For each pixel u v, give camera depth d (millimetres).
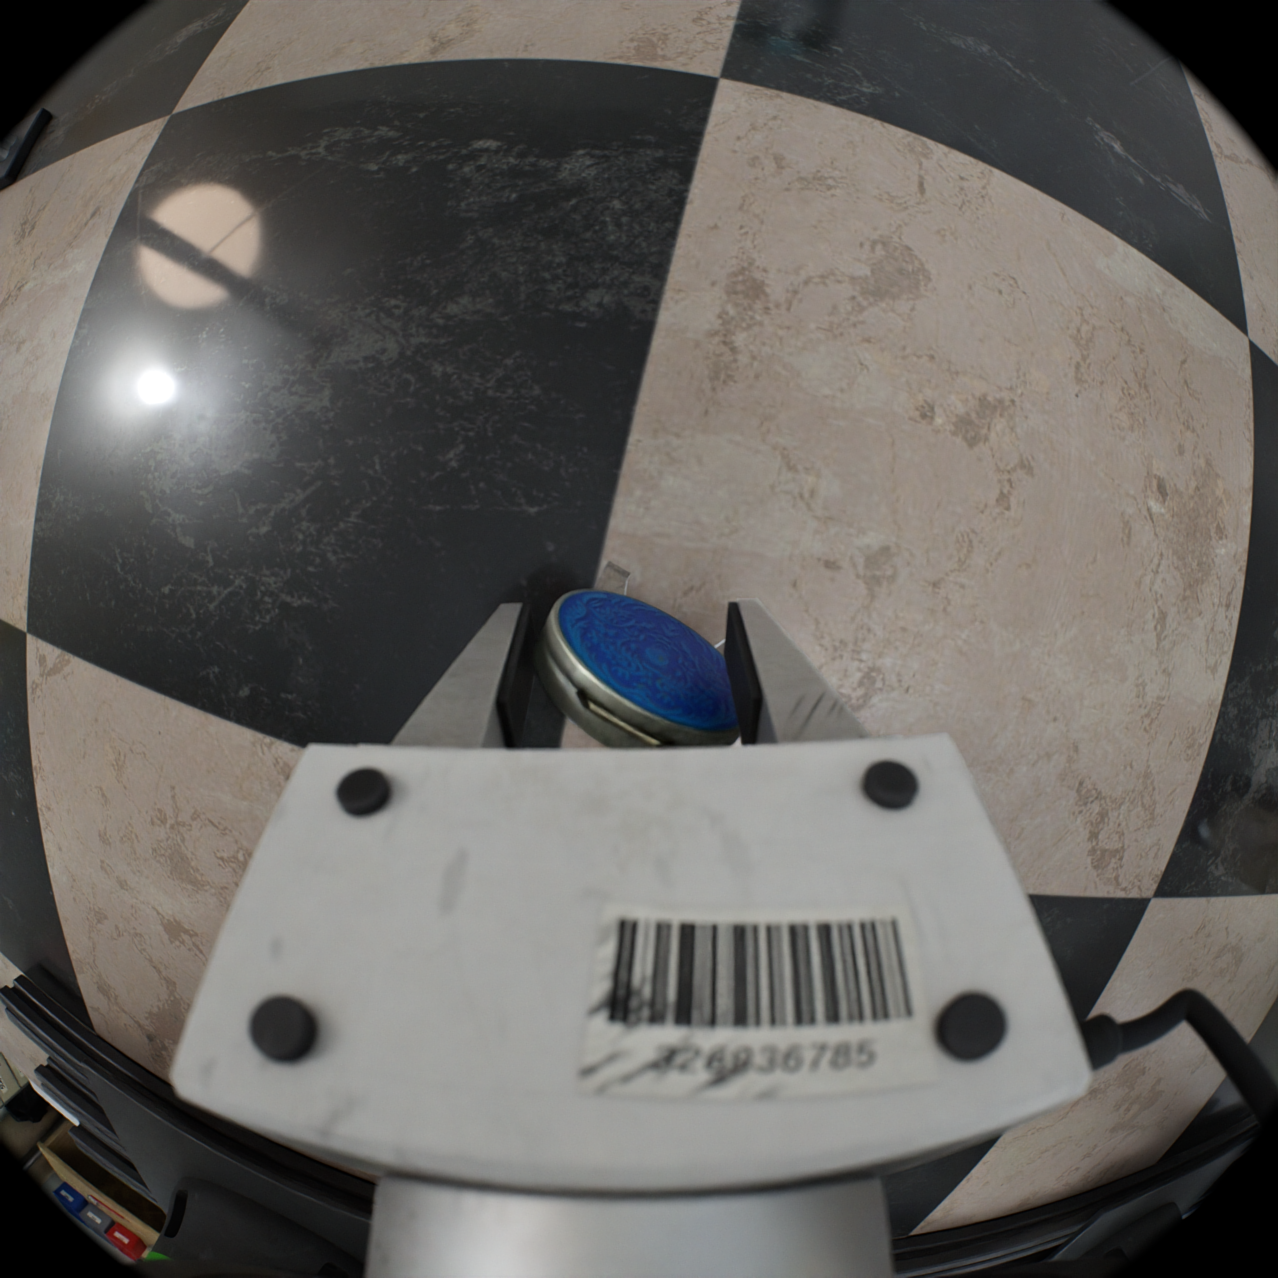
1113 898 182
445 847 54
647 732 111
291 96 152
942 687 174
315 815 56
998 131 145
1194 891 180
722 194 157
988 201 151
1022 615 170
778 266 160
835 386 164
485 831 56
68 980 216
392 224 161
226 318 167
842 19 140
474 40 148
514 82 152
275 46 147
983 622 171
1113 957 185
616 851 54
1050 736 174
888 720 176
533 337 165
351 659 180
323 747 65
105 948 207
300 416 171
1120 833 178
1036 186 148
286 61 149
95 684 187
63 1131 769
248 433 172
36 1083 250
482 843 54
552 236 161
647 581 173
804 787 59
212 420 172
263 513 175
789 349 163
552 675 118
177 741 187
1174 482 160
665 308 163
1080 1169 209
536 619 176
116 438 173
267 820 189
